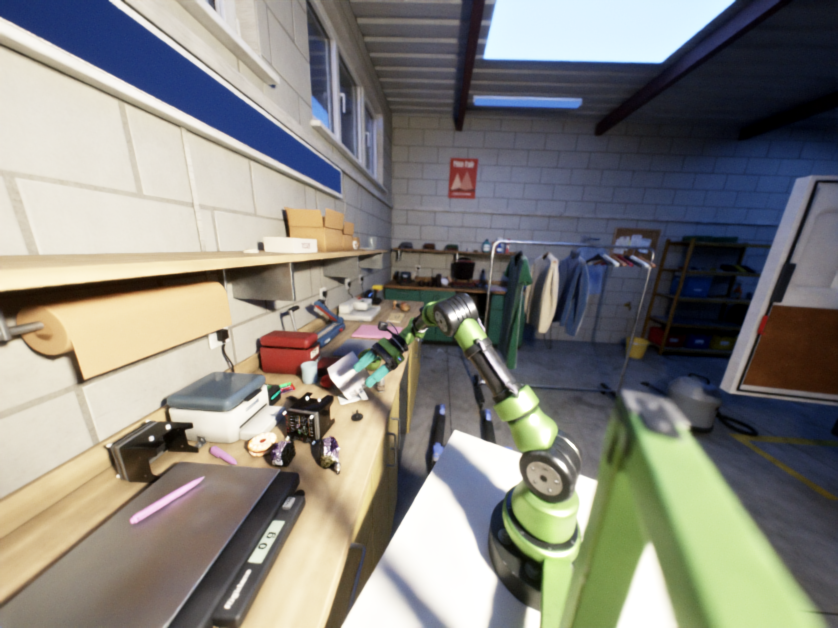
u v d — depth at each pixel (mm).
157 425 667
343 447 752
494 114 3601
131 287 696
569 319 2249
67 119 562
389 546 497
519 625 401
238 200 1041
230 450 722
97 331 533
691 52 2282
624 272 4172
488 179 3929
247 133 997
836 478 1855
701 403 2152
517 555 453
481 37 2327
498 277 4289
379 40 2396
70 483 583
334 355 1358
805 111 2970
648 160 3765
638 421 162
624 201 3914
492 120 3735
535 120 3709
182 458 689
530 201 3978
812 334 1632
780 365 1704
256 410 826
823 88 2784
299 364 1126
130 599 385
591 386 2980
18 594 384
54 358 563
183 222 825
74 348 500
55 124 545
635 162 3779
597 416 2434
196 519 497
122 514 500
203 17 822
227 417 723
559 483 393
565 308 2255
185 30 768
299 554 491
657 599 439
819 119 3359
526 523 433
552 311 2157
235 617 384
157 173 743
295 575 460
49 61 515
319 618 409
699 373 3453
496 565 462
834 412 2688
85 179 595
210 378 819
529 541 425
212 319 803
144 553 440
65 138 561
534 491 424
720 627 73
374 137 3213
